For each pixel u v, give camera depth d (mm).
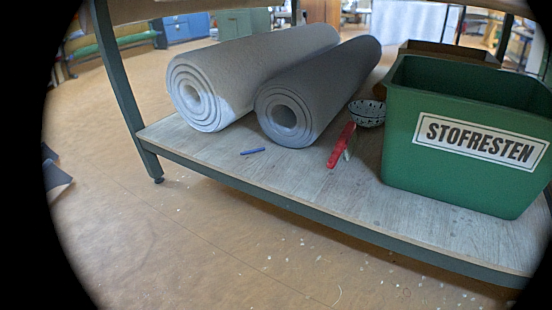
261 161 682
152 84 2218
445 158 470
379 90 1040
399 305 580
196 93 822
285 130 709
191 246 736
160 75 2489
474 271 432
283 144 742
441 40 2102
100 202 882
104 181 995
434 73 675
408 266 676
